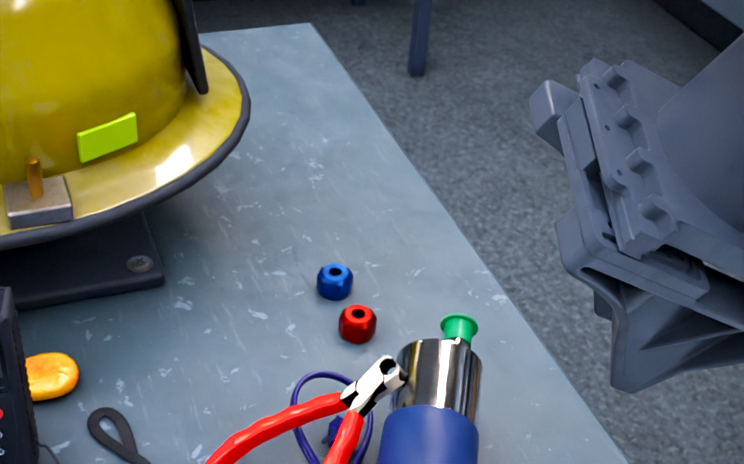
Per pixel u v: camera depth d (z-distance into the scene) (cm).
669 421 182.6
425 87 271.6
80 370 64.7
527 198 234.3
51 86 58.8
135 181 62.8
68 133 60.7
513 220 227.2
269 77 96.0
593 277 33.1
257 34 102.7
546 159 248.0
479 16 308.4
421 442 53.2
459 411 55.1
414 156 244.7
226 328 68.7
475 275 75.1
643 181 32.9
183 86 68.9
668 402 186.3
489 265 213.9
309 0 308.3
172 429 61.5
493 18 308.0
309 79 96.3
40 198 59.2
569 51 294.5
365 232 78.2
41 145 60.1
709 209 33.0
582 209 32.6
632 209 31.7
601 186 34.0
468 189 235.4
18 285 68.7
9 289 51.9
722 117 32.0
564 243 33.0
